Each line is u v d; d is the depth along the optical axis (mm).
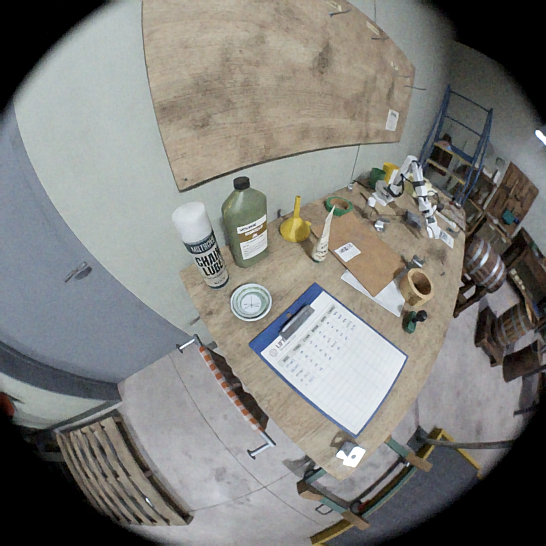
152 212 349
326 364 318
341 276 460
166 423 747
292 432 234
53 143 100
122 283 391
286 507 350
